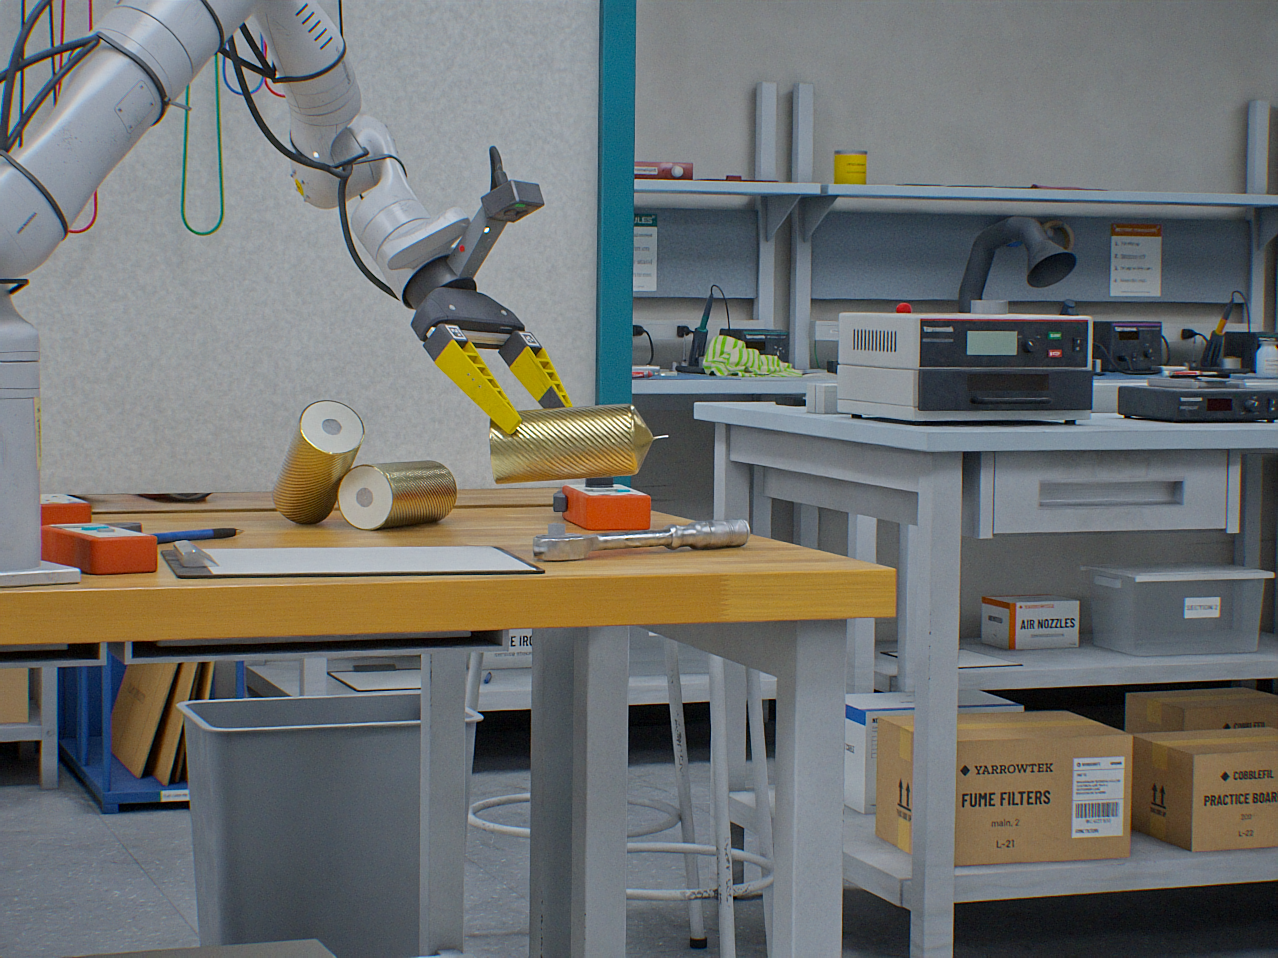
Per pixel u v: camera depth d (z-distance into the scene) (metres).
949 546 4.207
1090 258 7.340
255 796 3.844
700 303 7.035
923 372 4.271
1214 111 7.487
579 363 3.188
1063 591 7.434
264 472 3.075
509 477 2.586
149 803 5.938
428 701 3.749
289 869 3.874
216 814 3.849
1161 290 7.417
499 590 2.400
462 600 2.389
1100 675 6.771
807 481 4.847
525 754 6.608
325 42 2.621
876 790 4.658
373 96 3.087
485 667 6.606
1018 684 6.698
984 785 4.429
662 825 4.614
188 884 5.149
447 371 2.586
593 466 2.576
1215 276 7.469
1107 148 7.387
